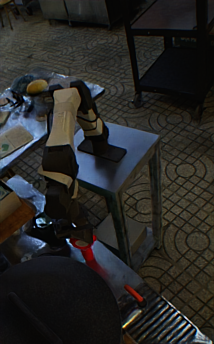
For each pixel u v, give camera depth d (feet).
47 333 1.216
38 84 5.658
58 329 1.323
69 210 2.582
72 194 2.517
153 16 6.365
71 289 1.411
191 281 4.962
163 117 7.381
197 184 5.932
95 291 1.373
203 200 5.681
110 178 3.532
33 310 1.424
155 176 4.051
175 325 2.439
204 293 4.754
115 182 3.468
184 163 6.352
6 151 5.119
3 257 3.457
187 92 6.626
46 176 2.504
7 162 4.967
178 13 6.033
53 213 2.406
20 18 16.278
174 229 5.631
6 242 3.765
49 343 1.304
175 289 5.013
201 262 5.058
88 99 2.690
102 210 6.599
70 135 2.414
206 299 4.687
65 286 1.432
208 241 5.201
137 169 3.544
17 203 1.907
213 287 4.737
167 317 2.506
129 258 4.632
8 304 1.503
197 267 5.043
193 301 4.767
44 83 5.667
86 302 1.345
